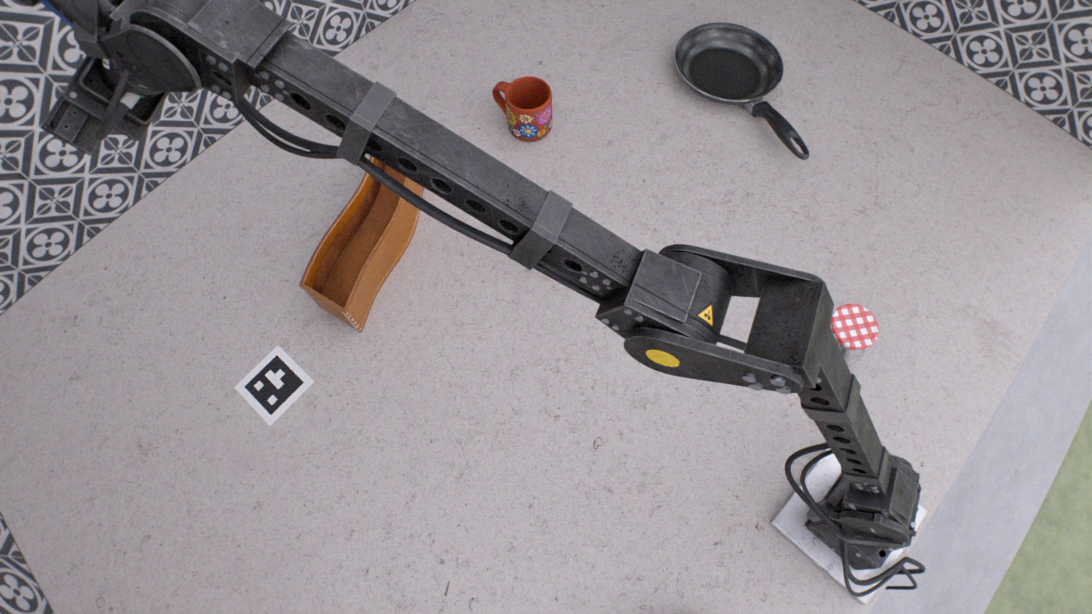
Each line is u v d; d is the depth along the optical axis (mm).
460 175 403
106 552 796
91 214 991
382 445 855
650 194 1020
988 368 873
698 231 987
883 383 870
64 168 902
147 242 1013
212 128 1077
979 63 1109
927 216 989
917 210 994
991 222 981
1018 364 874
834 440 526
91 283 982
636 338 438
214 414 880
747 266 439
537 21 1206
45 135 846
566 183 1034
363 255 969
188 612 763
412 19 1222
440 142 403
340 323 937
